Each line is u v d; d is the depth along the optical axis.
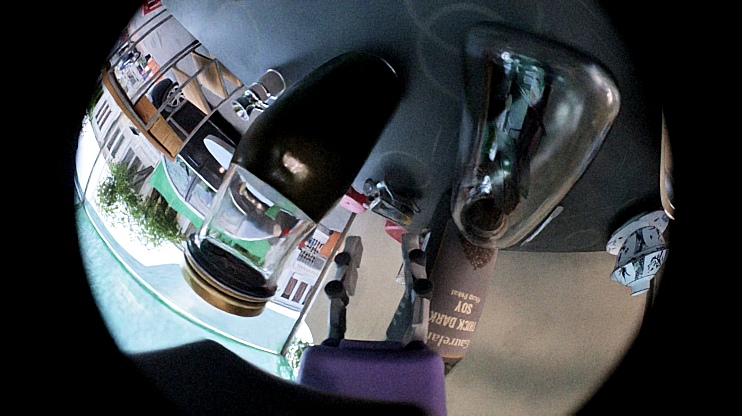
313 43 0.095
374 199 0.197
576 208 0.099
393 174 0.201
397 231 0.736
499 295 0.595
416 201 0.230
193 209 1.775
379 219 1.531
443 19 0.058
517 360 0.341
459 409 0.303
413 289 0.094
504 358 0.388
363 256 1.372
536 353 0.301
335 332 0.077
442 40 0.069
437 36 0.068
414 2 0.055
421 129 0.131
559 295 0.384
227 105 1.680
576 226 0.112
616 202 0.057
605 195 0.065
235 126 2.138
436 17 0.058
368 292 1.111
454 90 0.092
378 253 1.301
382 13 0.066
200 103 0.865
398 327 0.110
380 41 0.083
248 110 0.117
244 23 0.081
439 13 0.055
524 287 0.538
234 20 0.077
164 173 2.573
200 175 1.750
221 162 0.806
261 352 0.973
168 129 0.630
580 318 0.240
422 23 0.064
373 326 0.917
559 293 0.389
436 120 0.118
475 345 0.508
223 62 0.130
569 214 0.109
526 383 0.226
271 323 1.168
